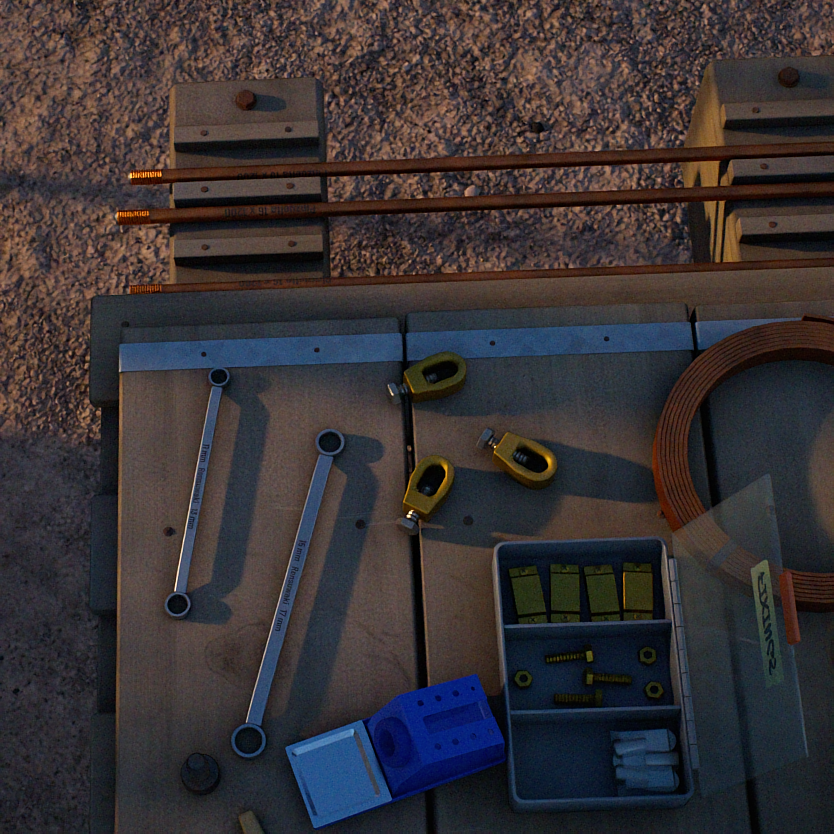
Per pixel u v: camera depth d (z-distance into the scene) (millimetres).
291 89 1927
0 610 2115
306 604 1531
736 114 1873
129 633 1527
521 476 1548
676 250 2261
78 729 2057
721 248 1885
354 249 2279
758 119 1872
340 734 1474
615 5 2404
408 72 2376
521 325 1623
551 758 1469
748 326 1613
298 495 1569
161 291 1826
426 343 1619
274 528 1558
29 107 2379
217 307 1686
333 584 1537
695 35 2381
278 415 1598
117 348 1674
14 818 2021
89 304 2264
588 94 2353
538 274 1816
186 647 1521
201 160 1898
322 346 1622
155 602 1537
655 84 2354
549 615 1515
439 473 1571
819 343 1577
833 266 1808
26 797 2030
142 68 2395
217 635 1524
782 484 1555
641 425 1581
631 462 1568
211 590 1539
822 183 1843
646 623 1474
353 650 1514
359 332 1626
